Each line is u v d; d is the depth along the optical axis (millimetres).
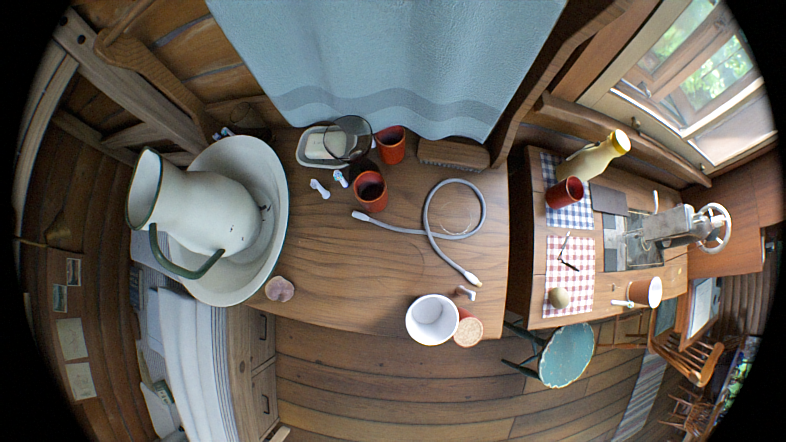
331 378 994
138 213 189
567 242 413
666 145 298
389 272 408
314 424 903
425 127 345
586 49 201
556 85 294
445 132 361
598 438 715
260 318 901
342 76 240
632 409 732
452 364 1012
